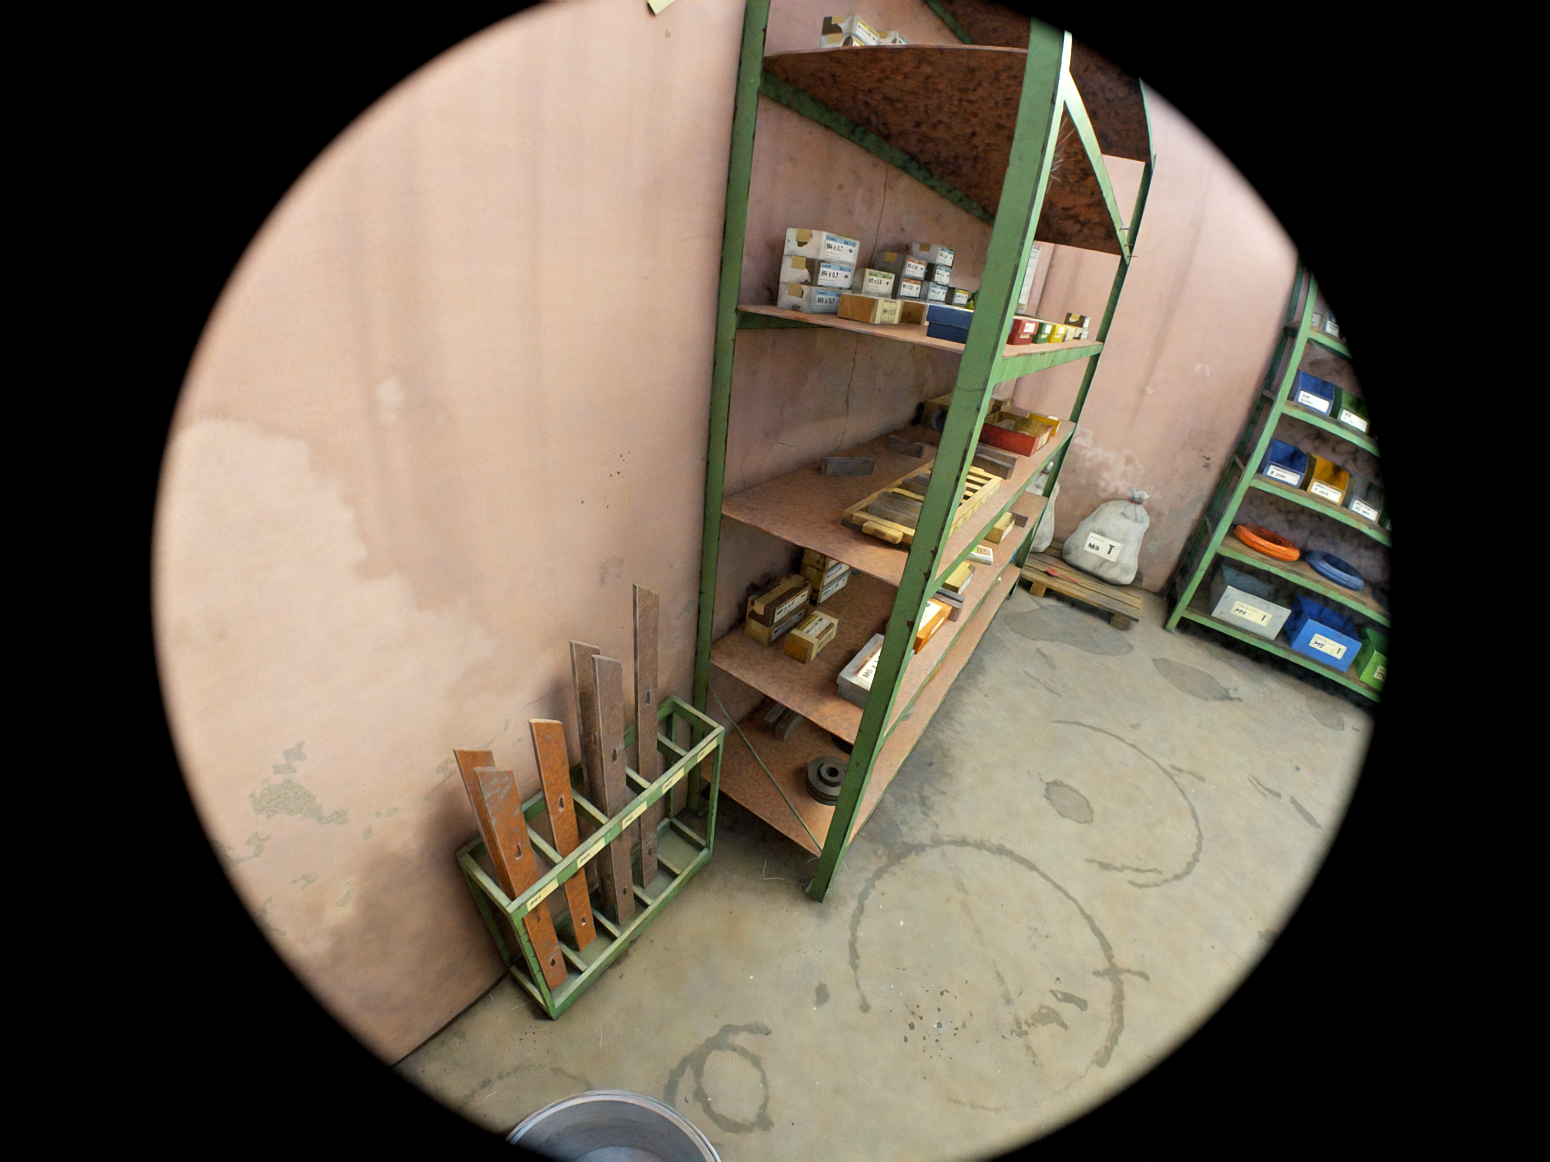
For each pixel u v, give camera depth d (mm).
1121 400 2359
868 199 917
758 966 973
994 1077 823
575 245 518
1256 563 1962
